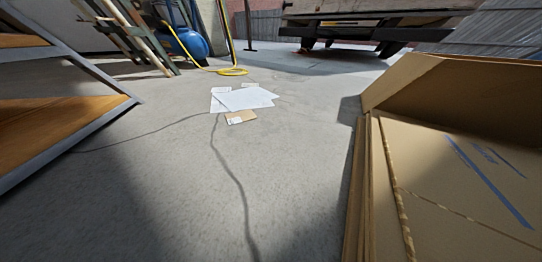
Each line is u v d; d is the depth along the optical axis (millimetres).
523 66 201
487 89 240
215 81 654
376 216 140
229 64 1049
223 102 445
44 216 161
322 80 758
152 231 154
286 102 478
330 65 1222
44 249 137
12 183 173
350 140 310
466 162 204
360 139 287
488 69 221
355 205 171
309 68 1052
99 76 308
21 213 163
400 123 295
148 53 550
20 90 466
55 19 896
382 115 324
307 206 184
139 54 844
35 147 199
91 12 989
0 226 151
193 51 750
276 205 183
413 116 347
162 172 219
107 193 187
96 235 148
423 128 281
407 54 386
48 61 864
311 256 142
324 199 193
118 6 1071
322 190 204
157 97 466
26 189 187
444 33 959
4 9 192
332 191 204
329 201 191
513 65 205
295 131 331
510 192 164
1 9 190
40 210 166
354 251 134
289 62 1268
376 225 133
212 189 198
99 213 166
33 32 218
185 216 168
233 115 377
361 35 1951
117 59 1023
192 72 784
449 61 235
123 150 255
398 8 991
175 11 657
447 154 217
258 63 1146
